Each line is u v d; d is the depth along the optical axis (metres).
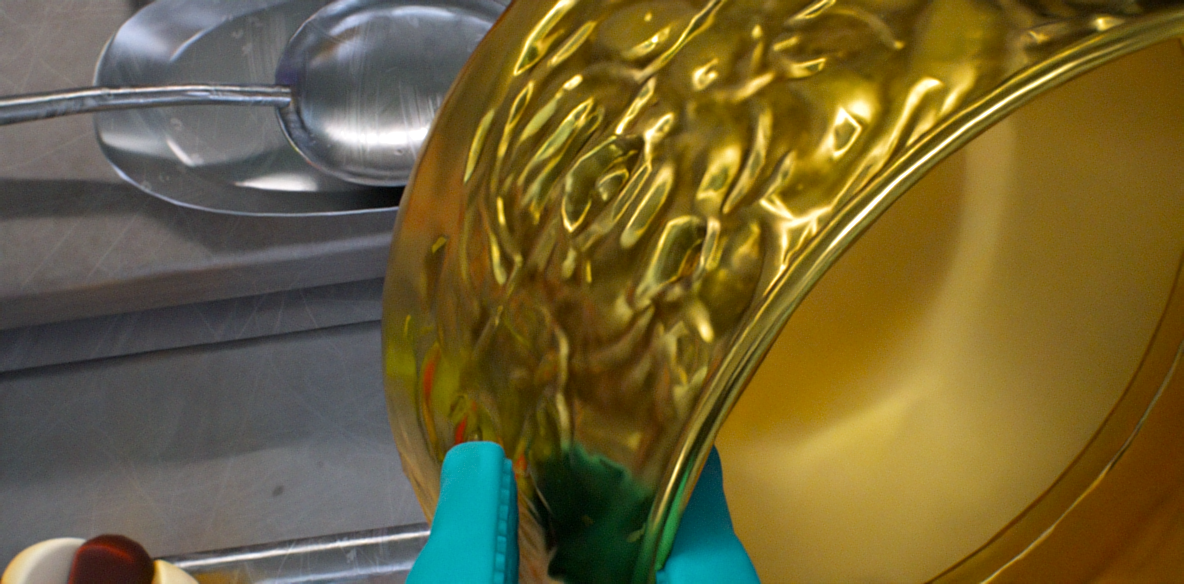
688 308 0.200
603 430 0.207
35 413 0.562
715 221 0.202
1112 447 0.331
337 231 0.511
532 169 0.232
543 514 0.221
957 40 0.199
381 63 0.515
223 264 0.513
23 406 0.563
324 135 0.509
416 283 0.251
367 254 0.518
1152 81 0.311
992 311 0.335
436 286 0.246
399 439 0.267
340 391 0.556
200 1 0.519
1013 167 0.325
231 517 0.551
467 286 0.238
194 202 0.504
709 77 0.216
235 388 0.559
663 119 0.217
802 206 0.194
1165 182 0.320
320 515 0.549
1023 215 0.329
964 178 0.326
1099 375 0.332
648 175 0.214
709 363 0.194
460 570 0.191
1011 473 0.336
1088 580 0.320
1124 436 0.330
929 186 0.324
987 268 0.333
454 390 0.241
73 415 0.561
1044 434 0.335
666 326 0.202
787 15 0.216
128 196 0.518
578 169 0.224
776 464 0.333
